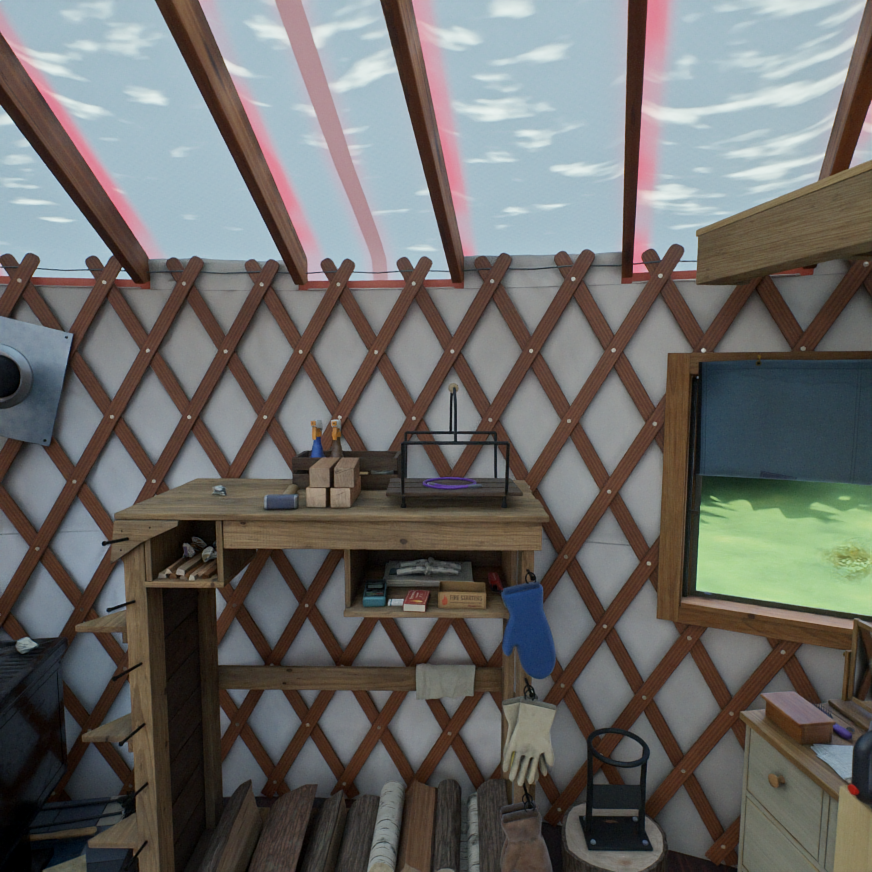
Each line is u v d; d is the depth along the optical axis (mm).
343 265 2333
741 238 1562
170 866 1896
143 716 1760
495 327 2315
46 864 2071
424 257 2296
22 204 2008
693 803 2257
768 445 1983
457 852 1960
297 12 1356
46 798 1985
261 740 2588
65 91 1583
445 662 2487
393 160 1800
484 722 2483
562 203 1944
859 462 1875
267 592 2521
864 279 1888
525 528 1692
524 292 2281
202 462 2460
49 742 1996
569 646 2369
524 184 1859
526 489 2065
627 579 2281
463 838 2096
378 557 2131
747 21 1280
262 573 2512
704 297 2106
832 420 1895
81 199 1843
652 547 2206
